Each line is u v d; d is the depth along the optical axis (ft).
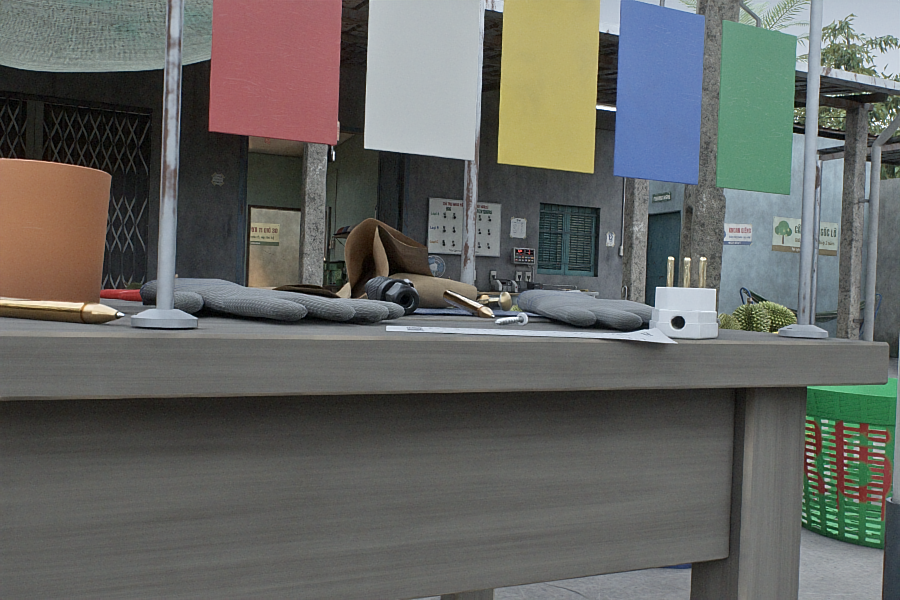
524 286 31.676
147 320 1.194
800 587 6.671
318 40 1.328
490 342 1.327
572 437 1.576
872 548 7.826
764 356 1.569
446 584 1.475
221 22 1.265
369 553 1.413
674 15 1.618
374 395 1.410
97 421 1.231
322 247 16.863
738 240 36.002
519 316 1.885
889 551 3.167
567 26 1.519
